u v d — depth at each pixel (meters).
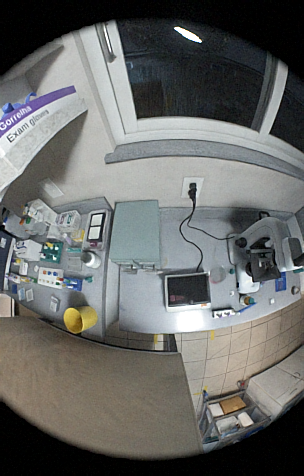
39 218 0.524
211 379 0.785
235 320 0.475
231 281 0.555
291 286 0.456
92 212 0.614
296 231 0.541
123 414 0.095
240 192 0.487
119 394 0.170
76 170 0.392
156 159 0.377
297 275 0.466
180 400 0.146
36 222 0.520
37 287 0.520
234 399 0.411
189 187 0.480
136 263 0.510
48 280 0.522
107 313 0.513
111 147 0.325
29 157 0.092
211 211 0.623
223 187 0.476
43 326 0.479
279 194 0.431
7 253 0.575
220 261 0.602
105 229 0.586
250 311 0.475
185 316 0.527
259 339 0.873
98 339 1.137
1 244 0.520
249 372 0.689
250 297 0.463
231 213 0.625
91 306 0.468
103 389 0.177
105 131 0.270
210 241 0.648
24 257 0.506
